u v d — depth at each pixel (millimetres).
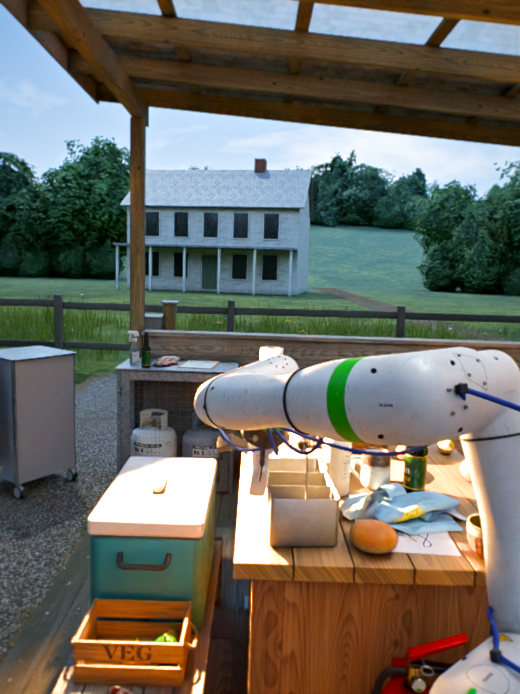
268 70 3280
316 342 3875
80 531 3010
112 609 1691
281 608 1169
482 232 48784
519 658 705
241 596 2458
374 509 1268
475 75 2729
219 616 2311
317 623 1185
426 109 3318
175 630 1639
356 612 1182
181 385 3916
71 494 3490
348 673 1202
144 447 3589
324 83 3288
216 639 2167
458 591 1176
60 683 1516
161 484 1867
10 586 2477
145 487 1929
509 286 48658
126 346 7711
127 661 1504
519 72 2727
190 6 2647
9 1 2499
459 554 1176
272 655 1185
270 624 1175
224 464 3540
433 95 3298
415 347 3881
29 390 3385
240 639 2171
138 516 1704
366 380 718
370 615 1183
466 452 827
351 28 2683
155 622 1701
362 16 2577
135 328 3863
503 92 3347
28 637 2142
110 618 1725
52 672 1962
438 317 7659
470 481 1602
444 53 2714
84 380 6934
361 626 1186
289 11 2585
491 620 775
